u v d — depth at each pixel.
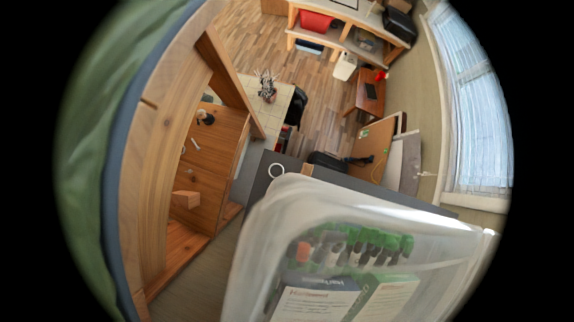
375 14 0.965
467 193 0.429
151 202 0.154
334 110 1.826
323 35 1.441
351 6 0.953
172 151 0.180
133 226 0.062
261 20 1.885
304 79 1.840
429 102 0.783
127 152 0.053
